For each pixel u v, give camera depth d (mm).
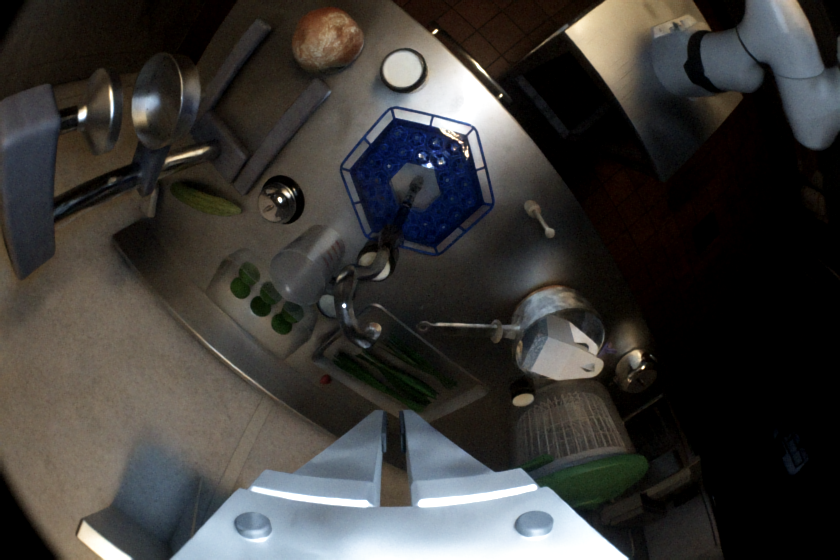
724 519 1828
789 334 1251
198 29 803
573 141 968
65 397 181
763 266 1308
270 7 307
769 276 1335
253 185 432
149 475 248
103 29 333
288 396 587
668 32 348
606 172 1226
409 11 984
